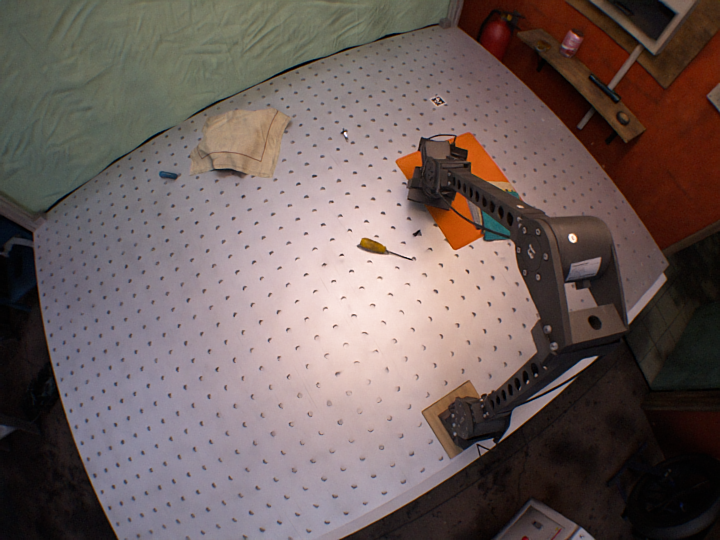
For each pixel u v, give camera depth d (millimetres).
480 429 528
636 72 819
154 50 709
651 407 1404
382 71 1045
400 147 937
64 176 841
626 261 833
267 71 1009
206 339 766
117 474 646
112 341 757
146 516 616
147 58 713
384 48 1090
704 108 653
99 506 1310
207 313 785
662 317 1667
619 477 1340
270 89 1018
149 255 833
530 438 1482
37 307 1670
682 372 1338
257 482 663
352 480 669
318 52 1045
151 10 607
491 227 829
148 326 772
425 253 836
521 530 1152
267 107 991
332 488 663
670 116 787
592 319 276
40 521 1221
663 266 829
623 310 259
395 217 866
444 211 870
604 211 885
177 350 755
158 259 829
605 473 1391
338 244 842
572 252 269
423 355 758
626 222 875
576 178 919
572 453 1443
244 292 803
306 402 724
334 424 710
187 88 893
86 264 825
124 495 629
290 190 891
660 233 1050
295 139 946
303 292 804
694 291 1719
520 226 319
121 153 936
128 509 618
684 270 1768
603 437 1459
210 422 704
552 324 273
